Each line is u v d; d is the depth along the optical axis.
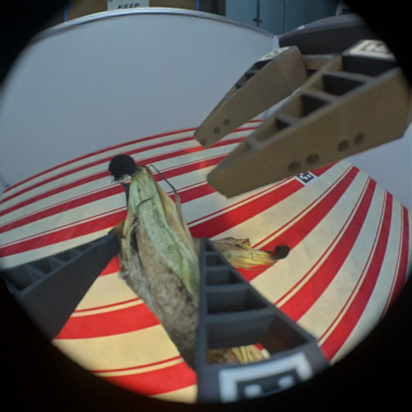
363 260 0.179
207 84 0.641
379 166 0.369
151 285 0.063
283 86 0.077
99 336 0.105
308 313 0.138
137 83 0.500
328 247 0.225
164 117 0.652
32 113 0.310
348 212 0.289
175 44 0.459
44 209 0.281
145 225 0.081
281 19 0.595
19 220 0.228
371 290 0.124
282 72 0.071
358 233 0.234
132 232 0.083
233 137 0.635
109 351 0.091
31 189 0.343
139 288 0.075
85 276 0.051
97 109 0.478
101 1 0.264
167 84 0.562
